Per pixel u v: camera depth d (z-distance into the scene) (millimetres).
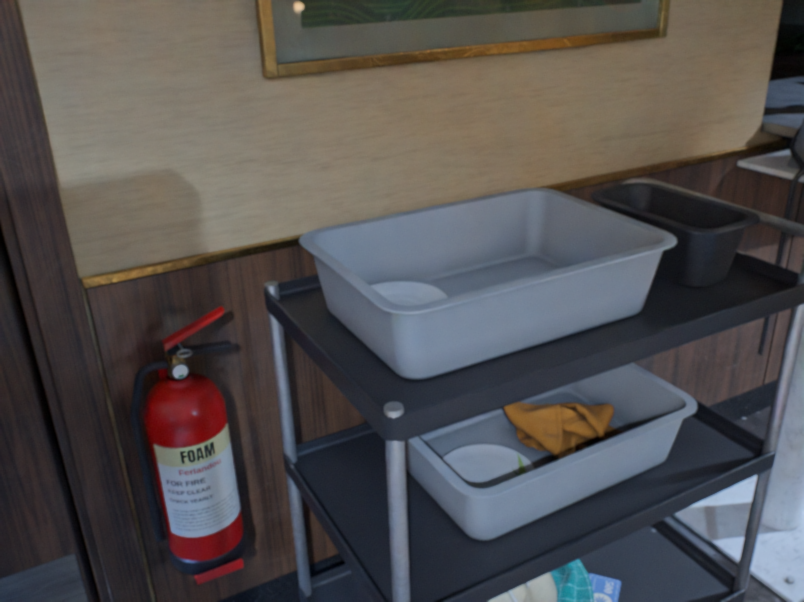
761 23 1884
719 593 1617
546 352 1144
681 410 1392
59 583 1552
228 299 1446
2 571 1484
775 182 2116
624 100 1761
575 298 1151
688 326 1176
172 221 1355
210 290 1422
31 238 1233
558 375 1073
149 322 1387
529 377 1046
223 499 1409
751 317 1248
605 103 1736
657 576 1665
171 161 1316
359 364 1127
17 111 1159
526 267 1441
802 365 1787
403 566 1064
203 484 1367
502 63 1566
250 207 1416
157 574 1596
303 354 1573
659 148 1871
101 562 1516
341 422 1685
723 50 1855
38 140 1187
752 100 1970
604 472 1360
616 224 1305
